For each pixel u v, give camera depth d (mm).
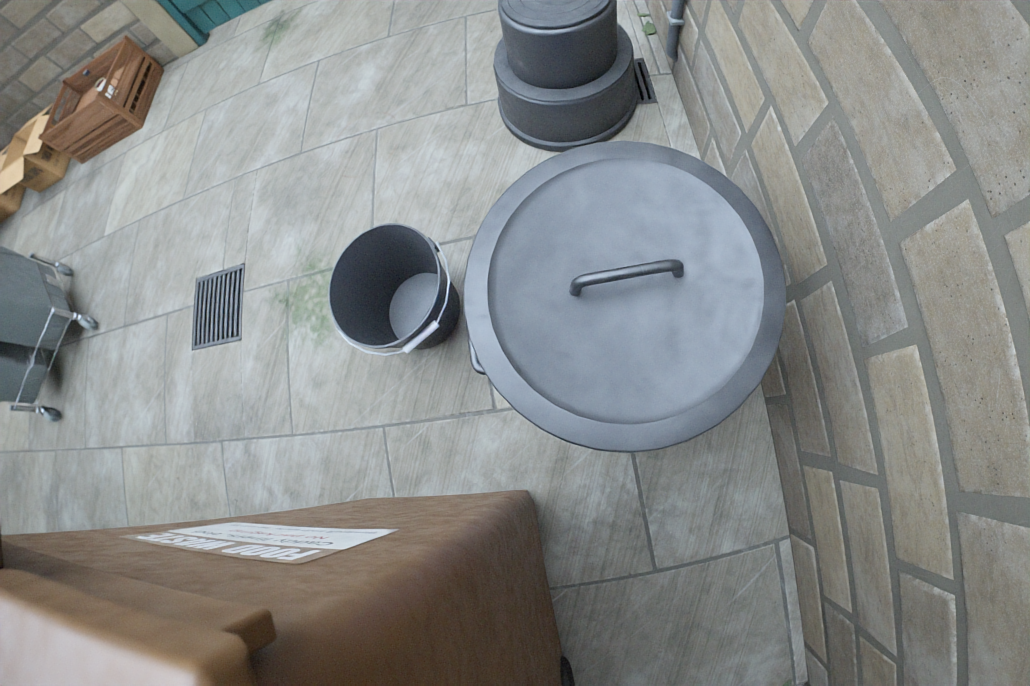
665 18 1230
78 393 1015
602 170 548
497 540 548
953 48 315
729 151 1009
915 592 473
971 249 363
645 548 983
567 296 507
